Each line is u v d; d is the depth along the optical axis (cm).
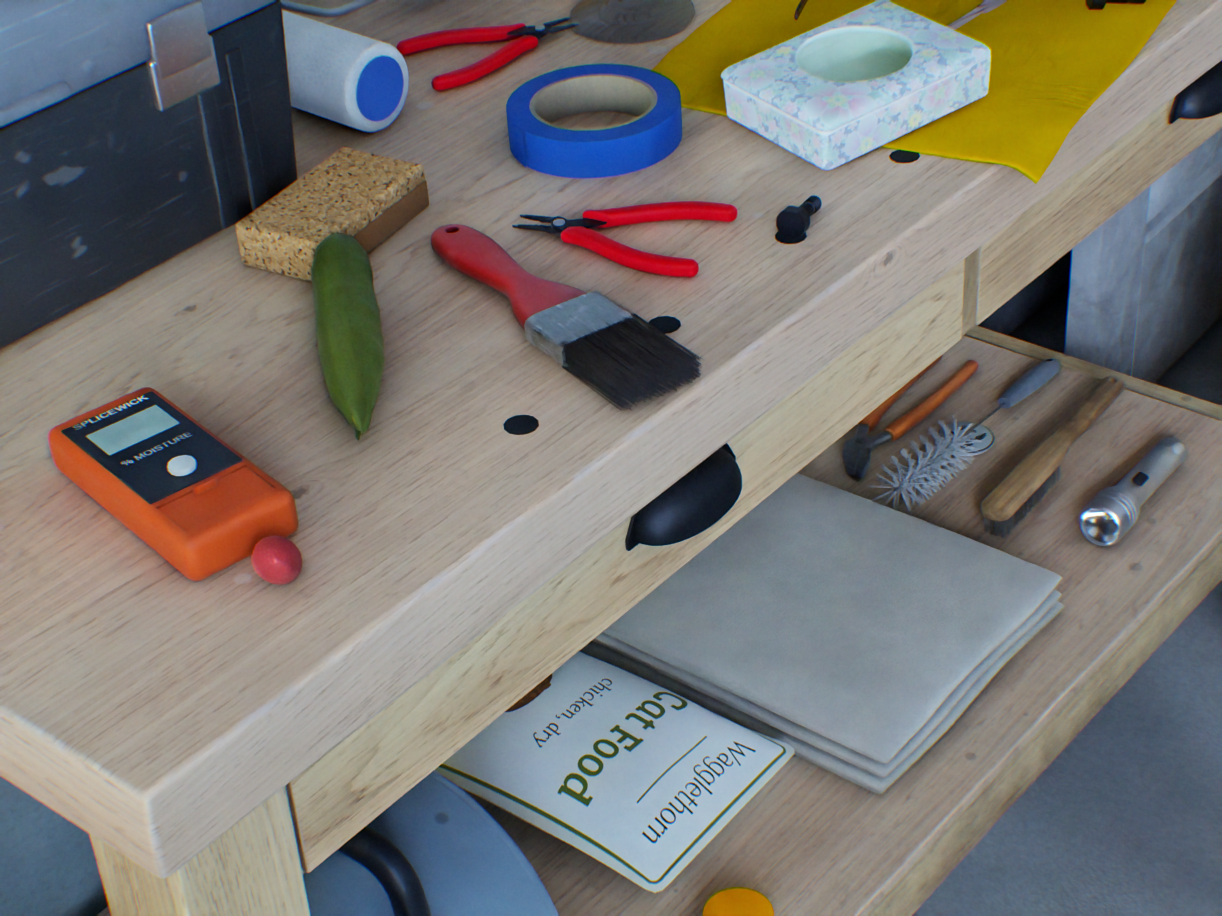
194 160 125.7
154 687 95.1
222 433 111.6
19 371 117.9
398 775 112.4
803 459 135.4
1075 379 226.1
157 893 102.1
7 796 168.8
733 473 125.2
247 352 118.1
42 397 115.5
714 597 191.9
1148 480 205.5
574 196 130.9
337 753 107.7
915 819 174.4
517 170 134.2
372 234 126.1
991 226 132.5
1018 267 150.3
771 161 133.0
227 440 111.0
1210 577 208.1
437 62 148.3
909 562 194.2
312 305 121.9
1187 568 199.7
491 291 122.0
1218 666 224.8
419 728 112.5
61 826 174.5
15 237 117.6
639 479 110.8
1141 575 198.5
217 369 116.8
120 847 93.1
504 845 142.7
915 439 218.8
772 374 117.9
